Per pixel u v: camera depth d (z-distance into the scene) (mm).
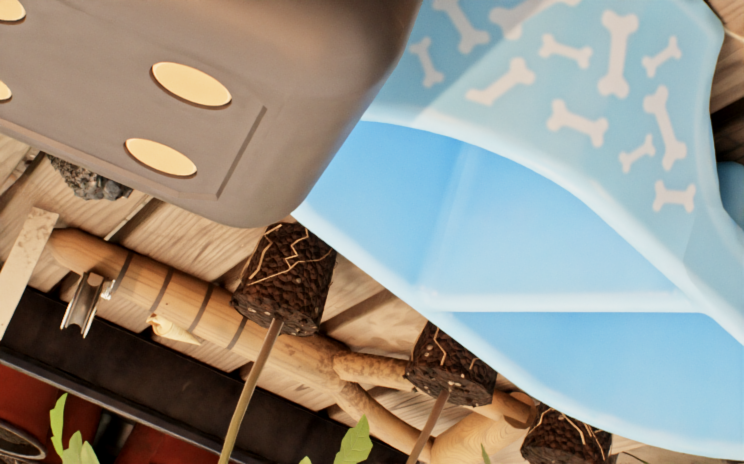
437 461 1153
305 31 434
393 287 751
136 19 439
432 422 954
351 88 446
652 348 829
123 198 1007
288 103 453
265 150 485
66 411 1383
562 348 818
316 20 434
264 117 466
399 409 1199
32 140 536
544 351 811
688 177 639
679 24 624
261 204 527
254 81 448
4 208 1095
